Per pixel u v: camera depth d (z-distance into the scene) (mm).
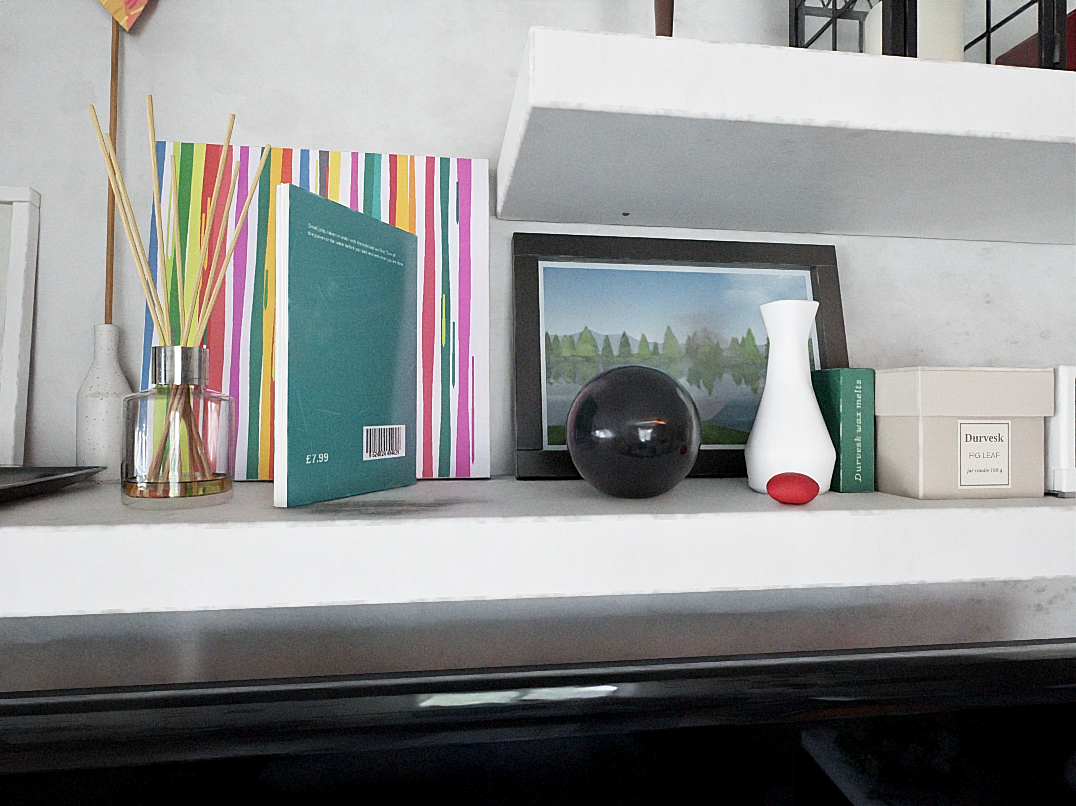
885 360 725
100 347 575
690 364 660
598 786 477
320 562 389
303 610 637
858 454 527
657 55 420
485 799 466
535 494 511
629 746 481
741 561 426
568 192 576
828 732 502
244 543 384
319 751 450
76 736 423
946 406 487
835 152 483
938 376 486
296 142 639
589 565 412
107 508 433
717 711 483
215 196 436
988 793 521
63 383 609
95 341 576
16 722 419
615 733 479
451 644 657
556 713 466
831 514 435
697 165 510
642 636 684
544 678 475
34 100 607
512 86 669
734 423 654
